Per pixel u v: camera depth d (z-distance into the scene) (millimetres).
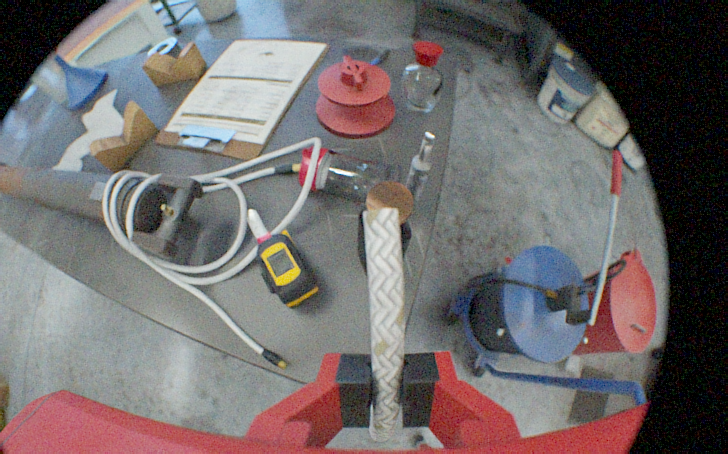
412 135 429
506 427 54
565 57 1030
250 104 474
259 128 459
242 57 510
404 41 1571
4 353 1563
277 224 426
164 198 378
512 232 1257
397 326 80
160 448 50
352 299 394
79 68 510
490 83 1432
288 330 397
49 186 374
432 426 81
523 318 702
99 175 366
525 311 703
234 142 462
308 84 474
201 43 555
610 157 1236
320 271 406
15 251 1726
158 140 491
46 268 1603
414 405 81
